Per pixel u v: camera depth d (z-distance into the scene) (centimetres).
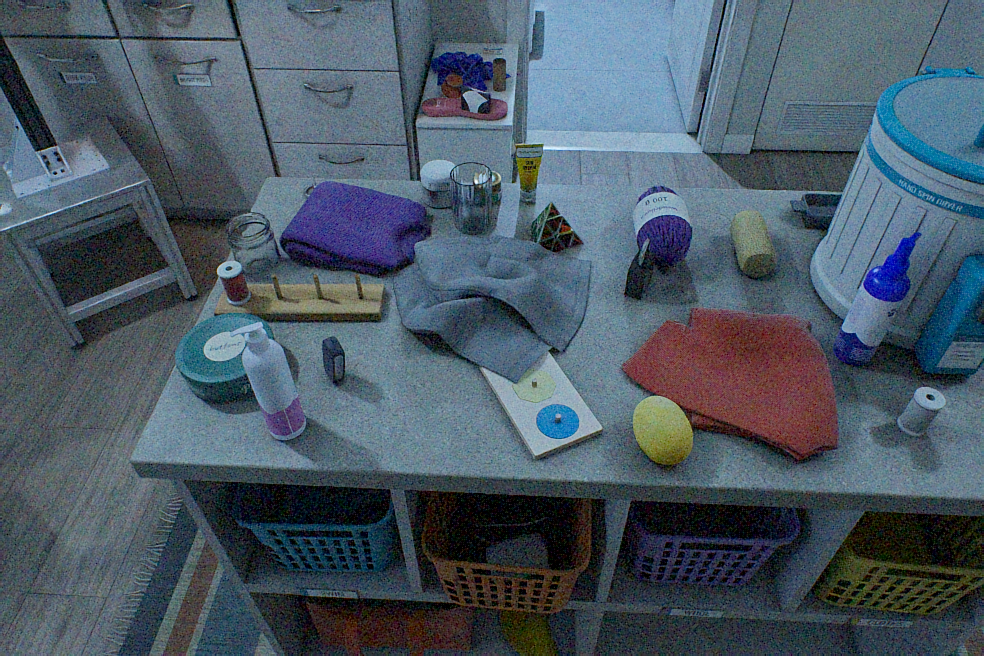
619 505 92.0
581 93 336.2
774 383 91.7
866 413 91.3
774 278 109.2
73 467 194.8
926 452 87.1
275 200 124.3
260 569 117.1
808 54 269.2
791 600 108.5
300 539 106.7
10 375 217.9
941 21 257.9
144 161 245.7
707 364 94.9
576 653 144.2
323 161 241.6
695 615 113.6
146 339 227.9
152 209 212.8
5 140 242.9
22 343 227.2
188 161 244.7
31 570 174.3
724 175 288.4
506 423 90.7
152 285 227.7
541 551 109.4
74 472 193.7
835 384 94.6
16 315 236.1
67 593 170.2
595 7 404.8
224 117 231.8
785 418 87.2
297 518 113.4
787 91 280.1
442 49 267.1
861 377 95.4
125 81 224.7
